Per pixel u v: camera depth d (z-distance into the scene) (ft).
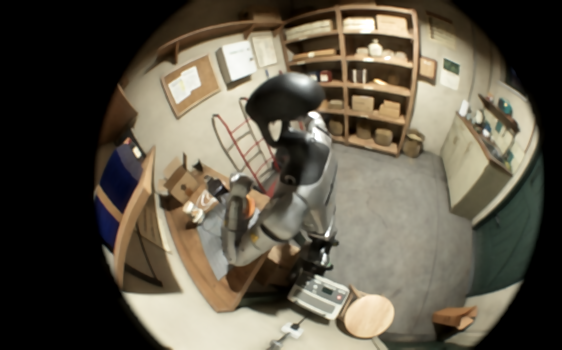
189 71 1.675
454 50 1.629
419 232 3.794
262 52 3.424
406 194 4.825
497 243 1.436
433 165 5.564
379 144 6.327
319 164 0.960
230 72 2.630
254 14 1.626
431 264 2.995
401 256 3.456
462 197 3.137
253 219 1.758
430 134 5.442
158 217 1.341
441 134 5.040
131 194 0.288
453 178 4.038
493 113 1.805
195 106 2.454
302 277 2.259
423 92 4.183
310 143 0.919
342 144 7.262
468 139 2.973
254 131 4.890
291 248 3.372
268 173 6.397
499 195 1.829
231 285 1.180
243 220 1.023
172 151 2.258
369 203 4.844
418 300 2.391
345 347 1.083
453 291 2.055
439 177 5.053
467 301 1.400
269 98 0.553
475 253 2.468
